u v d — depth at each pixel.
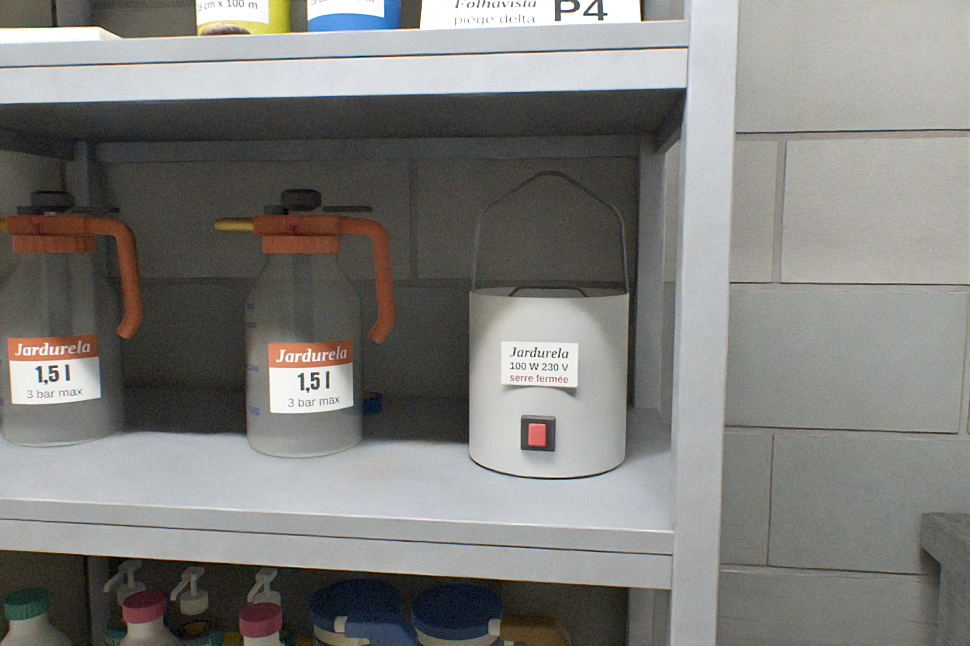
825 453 1.013
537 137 0.981
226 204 1.082
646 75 0.535
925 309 0.977
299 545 0.608
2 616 0.988
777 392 1.012
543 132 0.949
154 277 1.112
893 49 0.948
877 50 0.951
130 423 0.893
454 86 0.553
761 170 0.984
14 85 0.597
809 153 0.974
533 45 0.542
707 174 0.534
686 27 0.527
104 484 0.672
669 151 0.996
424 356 1.069
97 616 1.120
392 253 1.059
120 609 1.138
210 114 0.817
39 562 1.054
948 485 0.997
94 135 0.986
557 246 1.029
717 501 0.558
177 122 0.874
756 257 0.997
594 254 1.023
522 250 1.035
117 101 0.589
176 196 1.091
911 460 0.999
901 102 0.954
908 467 1.001
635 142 0.966
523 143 0.984
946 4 0.935
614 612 1.074
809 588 1.035
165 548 0.624
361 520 0.598
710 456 0.555
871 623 1.029
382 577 1.114
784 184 0.983
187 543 0.621
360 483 0.676
